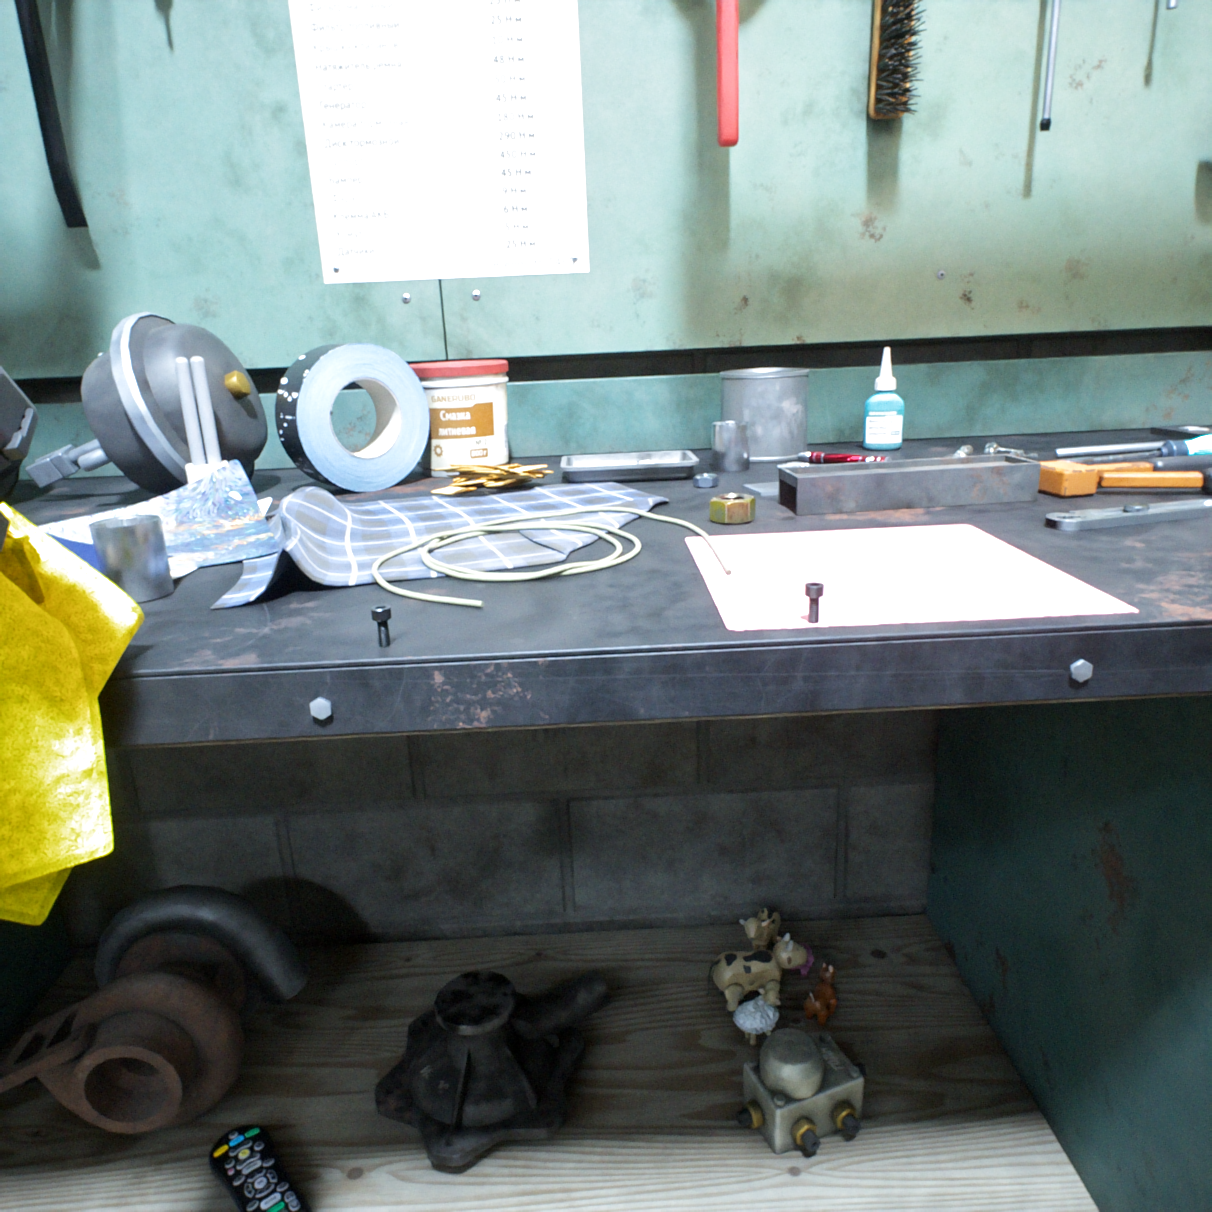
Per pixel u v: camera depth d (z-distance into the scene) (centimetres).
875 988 118.3
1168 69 98.5
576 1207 90.7
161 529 56.7
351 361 88.1
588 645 45.0
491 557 62.6
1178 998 74.1
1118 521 63.9
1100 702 83.6
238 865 129.9
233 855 129.4
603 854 130.7
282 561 55.5
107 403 84.1
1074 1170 92.3
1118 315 106.1
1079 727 87.4
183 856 129.2
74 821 42.2
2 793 39.8
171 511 79.2
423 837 129.3
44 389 110.1
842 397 109.9
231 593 56.6
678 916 134.3
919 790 128.9
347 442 110.0
